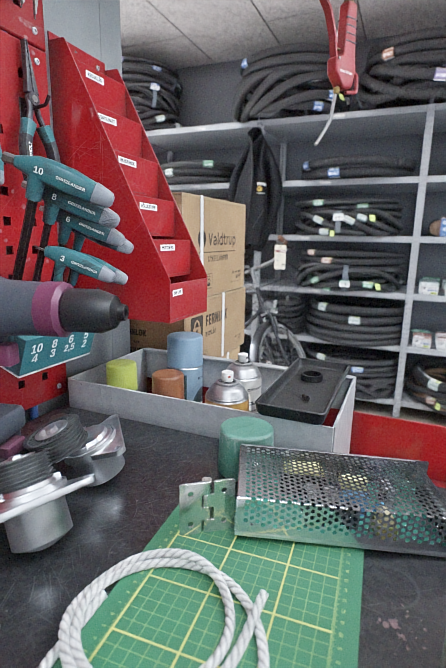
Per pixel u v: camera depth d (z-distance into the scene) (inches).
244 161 115.76
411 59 90.89
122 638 11.00
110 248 22.86
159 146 143.52
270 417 21.15
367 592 12.79
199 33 118.89
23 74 21.65
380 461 17.25
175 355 28.80
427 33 89.21
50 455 16.52
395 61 93.60
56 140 25.15
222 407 22.17
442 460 26.51
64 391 27.21
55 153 23.09
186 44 125.79
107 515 16.08
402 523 15.34
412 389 112.74
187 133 124.01
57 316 14.61
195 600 12.20
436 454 26.58
